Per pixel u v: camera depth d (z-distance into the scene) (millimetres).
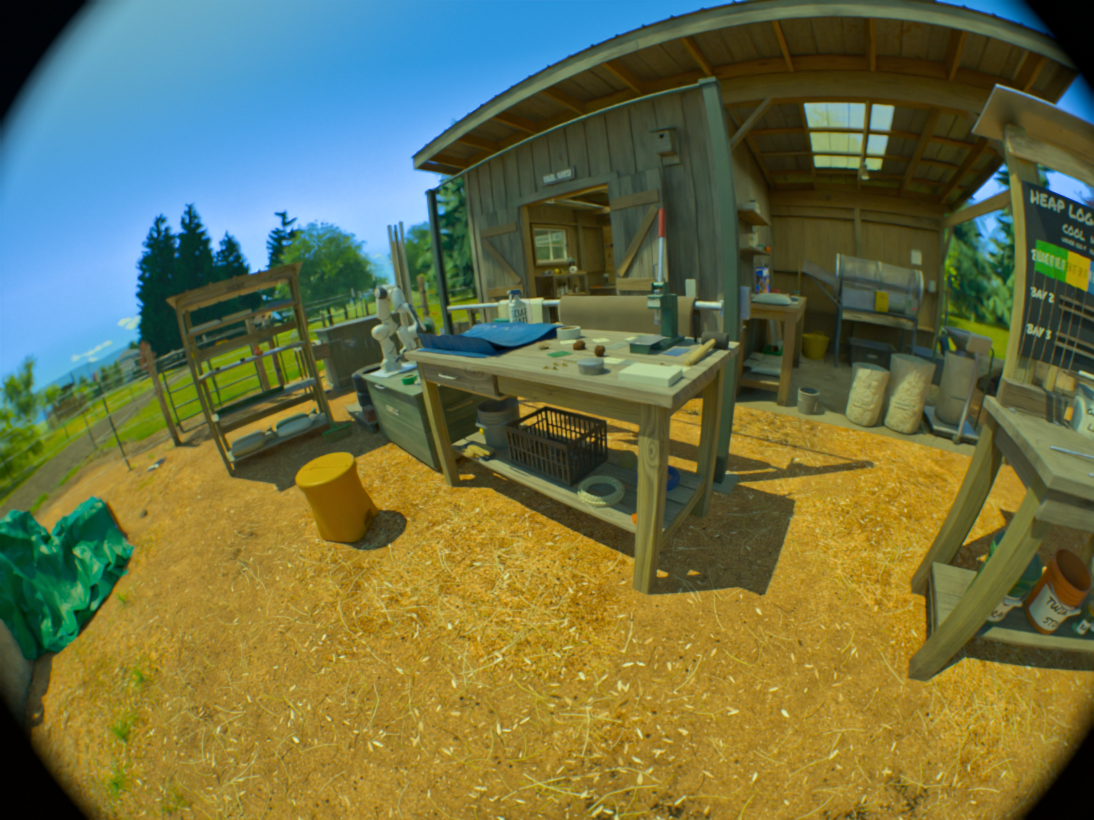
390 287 2329
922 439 1760
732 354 1227
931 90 677
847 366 3528
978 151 915
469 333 1934
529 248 3804
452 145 3409
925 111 1049
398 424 2419
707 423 1411
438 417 1906
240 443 2449
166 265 28530
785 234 4072
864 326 3727
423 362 1742
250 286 2176
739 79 1637
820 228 3669
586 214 5433
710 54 1568
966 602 416
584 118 1528
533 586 1312
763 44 1267
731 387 1593
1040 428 321
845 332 3968
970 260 8119
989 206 1060
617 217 2811
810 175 3308
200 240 34136
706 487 1515
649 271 2758
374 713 750
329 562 1435
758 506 1575
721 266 2438
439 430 1926
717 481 1817
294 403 3069
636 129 2377
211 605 1019
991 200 997
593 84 2242
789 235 4036
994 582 327
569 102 2412
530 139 1806
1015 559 281
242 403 2385
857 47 859
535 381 1146
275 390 2623
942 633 464
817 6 651
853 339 3673
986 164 1043
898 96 906
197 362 2163
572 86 2288
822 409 2500
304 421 2849
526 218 3666
